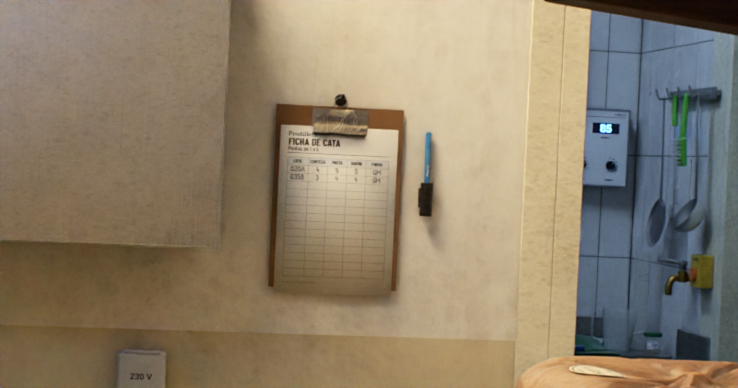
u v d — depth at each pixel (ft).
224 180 9.564
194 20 8.604
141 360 9.325
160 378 9.344
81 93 8.525
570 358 3.143
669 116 19.776
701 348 18.236
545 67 9.816
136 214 8.581
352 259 9.648
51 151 8.509
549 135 9.829
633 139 20.951
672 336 19.323
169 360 9.539
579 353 18.878
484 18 9.774
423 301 9.756
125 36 8.553
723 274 17.801
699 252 18.565
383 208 9.672
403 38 9.704
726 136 17.853
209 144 8.630
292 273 9.596
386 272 9.679
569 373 2.961
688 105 18.525
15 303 9.400
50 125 8.505
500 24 9.789
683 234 19.109
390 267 9.683
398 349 9.740
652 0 2.651
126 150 8.566
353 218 9.646
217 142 8.636
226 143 9.561
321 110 9.611
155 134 8.587
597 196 20.897
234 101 9.562
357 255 9.652
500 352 9.833
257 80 9.580
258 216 9.598
